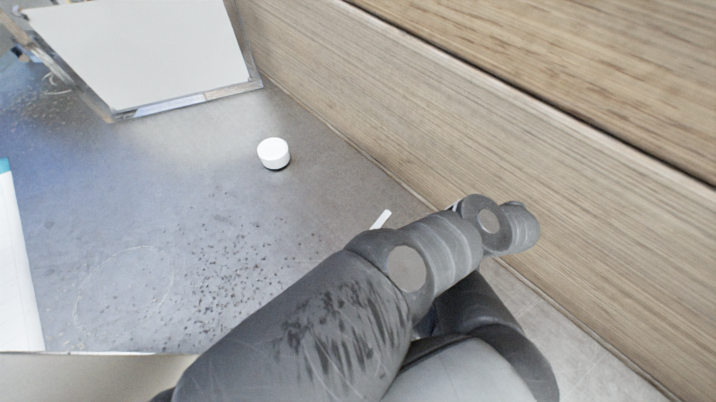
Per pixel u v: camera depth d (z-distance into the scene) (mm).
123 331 167
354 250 71
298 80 271
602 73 97
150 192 223
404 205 225
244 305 178
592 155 115
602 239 135
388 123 205
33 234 199
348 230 210
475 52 125
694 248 108
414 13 136
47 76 302
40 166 234
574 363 166
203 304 177
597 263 145
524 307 183
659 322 139
